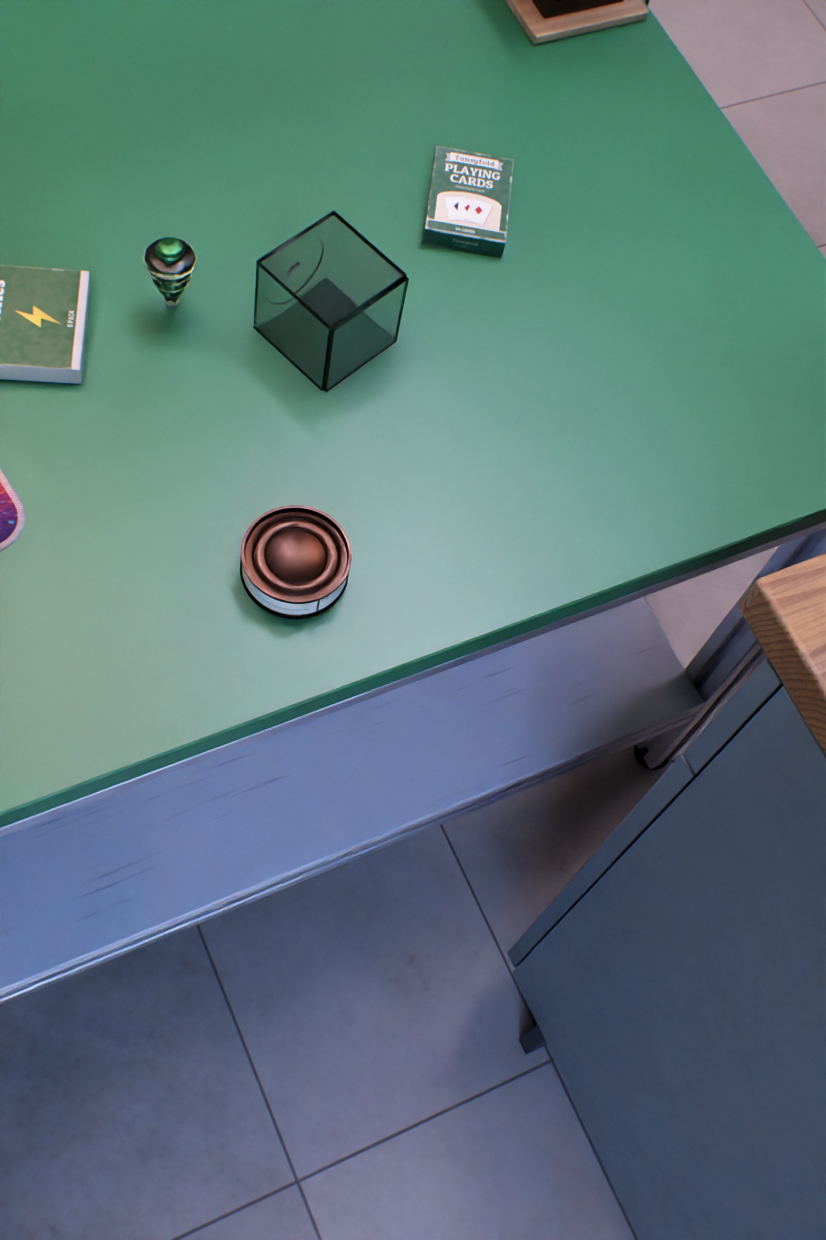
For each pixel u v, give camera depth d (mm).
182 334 1034
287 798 1385
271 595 918
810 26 2369
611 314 1099
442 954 1571
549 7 1215
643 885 1063
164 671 911
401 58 1195
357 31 1202
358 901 1585
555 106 1194
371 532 980
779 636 767
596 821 1668
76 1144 1431
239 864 1348
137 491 969
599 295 1107
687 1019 1070
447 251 1105
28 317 999
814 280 1146
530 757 1441
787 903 860
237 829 1363
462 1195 1460
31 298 1007
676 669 1511
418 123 1163
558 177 1158
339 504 987
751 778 850
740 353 1100
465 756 1431
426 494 1001
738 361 1096
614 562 997
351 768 1408
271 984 1530
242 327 1044
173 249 980
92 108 1121
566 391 1059
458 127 1167
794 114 2266
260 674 920
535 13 1227
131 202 1083
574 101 1200
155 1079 1469
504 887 1616
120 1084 1462
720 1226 1152
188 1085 1471
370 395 1033
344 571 938
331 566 938
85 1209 1405
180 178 1101
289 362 1036
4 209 1063
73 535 947
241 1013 1512
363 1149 1467
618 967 1173
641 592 1058
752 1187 1061
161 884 1329
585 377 1068
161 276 984
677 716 1495
